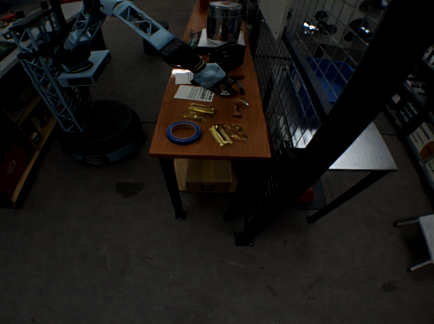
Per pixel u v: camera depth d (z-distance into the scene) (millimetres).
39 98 1630
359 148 897
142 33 761
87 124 1626
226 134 853
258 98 998
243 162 1715
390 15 262
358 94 356
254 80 1086
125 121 1673
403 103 2135
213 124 884
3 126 1399
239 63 1141
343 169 830
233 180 1273
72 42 1000
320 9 2113
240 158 804
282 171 611
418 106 1987
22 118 1483
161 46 699
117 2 687
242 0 2066
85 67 1240
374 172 925
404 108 2048
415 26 217
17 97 1511
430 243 1183
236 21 1088
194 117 880
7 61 1176
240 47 1058
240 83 1042
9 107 1555
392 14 244
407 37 234
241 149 814
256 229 1113
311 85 575
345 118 399
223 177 1125
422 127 1813
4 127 1410
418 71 2028
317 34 2405
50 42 1043
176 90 1008
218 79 785
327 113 501
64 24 1138
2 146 1538
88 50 1162
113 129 1618
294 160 609
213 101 970
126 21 705
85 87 1561
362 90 344
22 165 1532
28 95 1610
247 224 1415
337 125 427
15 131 1455
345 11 2092
